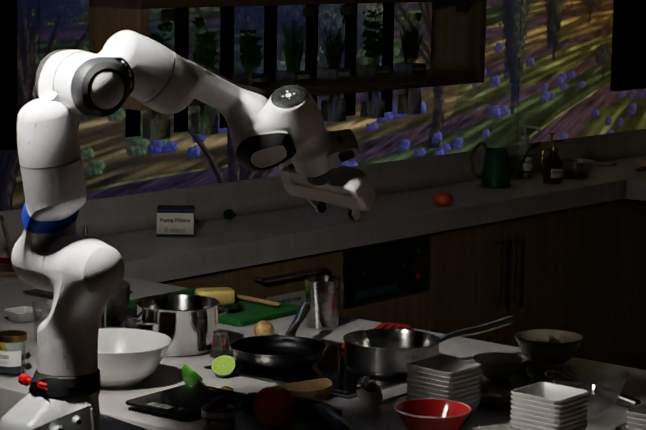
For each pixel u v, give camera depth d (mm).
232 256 5999
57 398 3405
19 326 4684
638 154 8691
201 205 6475
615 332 7900
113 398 3969
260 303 4947
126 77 3337
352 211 3719
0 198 5789
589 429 3778
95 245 3357
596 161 8416
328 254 6391
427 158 7445
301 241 6253
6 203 5809
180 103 3461
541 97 8033
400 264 6698
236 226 6368
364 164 7149
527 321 7376
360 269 6534
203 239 6082
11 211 5823
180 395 3929
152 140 6268
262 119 3564
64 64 3356
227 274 6011
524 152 7808
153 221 6304
